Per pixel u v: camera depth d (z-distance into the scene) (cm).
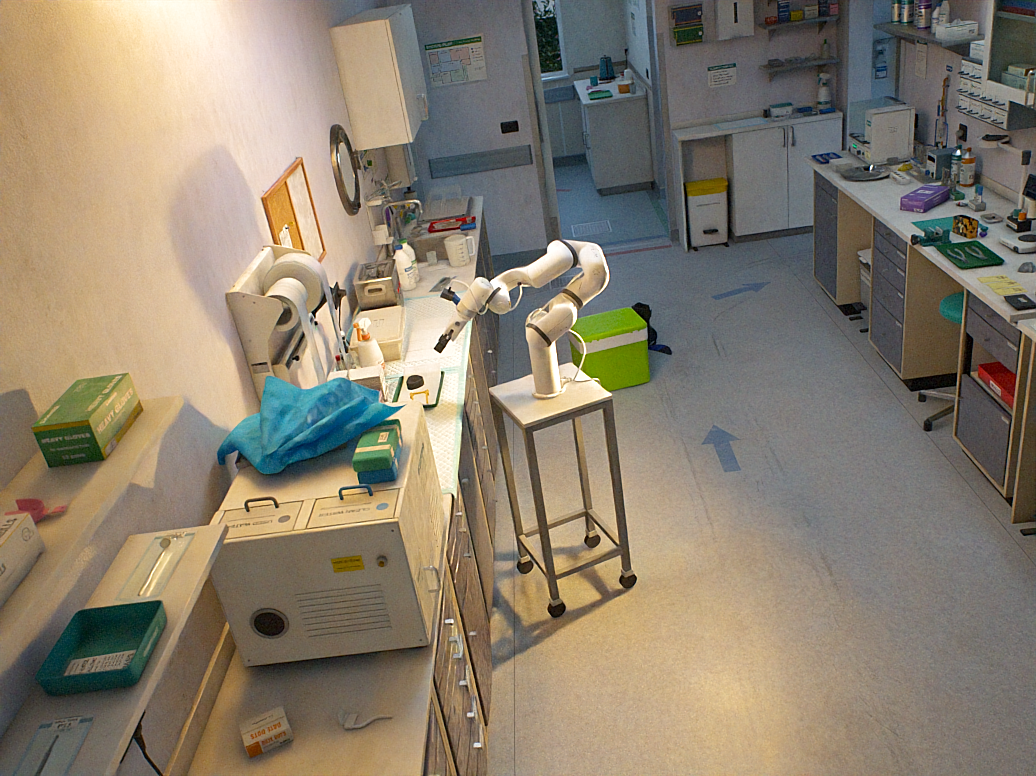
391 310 398.7
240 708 212.0
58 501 142.9
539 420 319.0
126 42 218.3
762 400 486.0
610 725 306.0
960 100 450.6
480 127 691.4
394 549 203.5
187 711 203.7
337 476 220.9
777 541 379.3
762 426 462.4
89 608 159.8
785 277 634.3
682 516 404.5
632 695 316.3
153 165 224.1
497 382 529.1
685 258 697.7
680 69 673.3
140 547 183.3
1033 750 274.0
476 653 291.4
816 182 571.0
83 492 144.3
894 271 458.2
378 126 466.5
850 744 285.4
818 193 569.2
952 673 304.4
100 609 159.7
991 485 391.7
